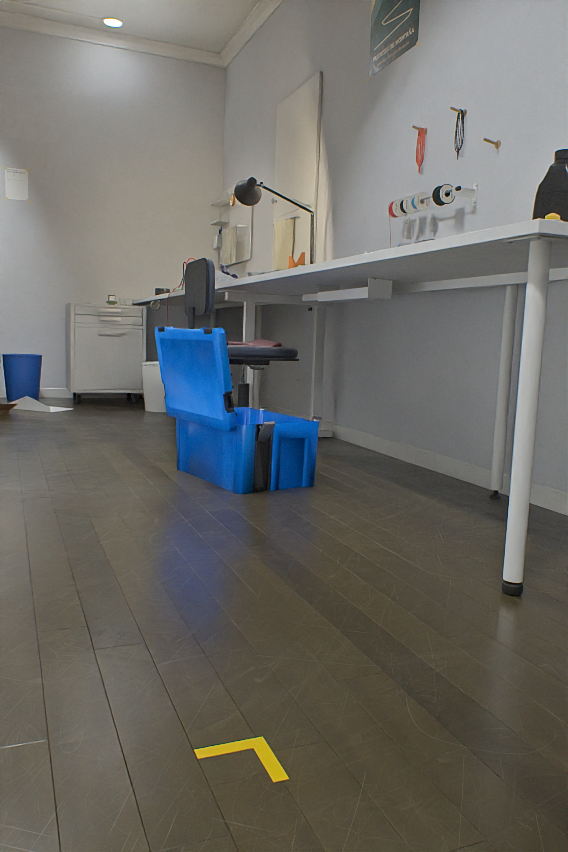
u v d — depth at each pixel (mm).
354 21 3368
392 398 3086
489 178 2453
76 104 4937
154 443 3198
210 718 928
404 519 2004
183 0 4398
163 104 5159
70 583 1401
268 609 1306
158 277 5314
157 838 705
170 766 822
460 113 2581
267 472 2301
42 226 4961
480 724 939
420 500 2252
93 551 1608
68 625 1202
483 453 2504
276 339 4387
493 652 1160
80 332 4606
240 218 4954
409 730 918
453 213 2651
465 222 2583
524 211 2291
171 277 5351
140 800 761
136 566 1517
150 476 2466
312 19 3819
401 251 1689
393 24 3033
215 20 4661
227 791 781
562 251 1494
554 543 1818
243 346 2847
